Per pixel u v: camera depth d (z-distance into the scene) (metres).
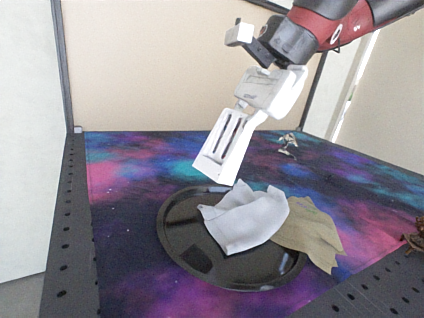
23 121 0.936
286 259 0.444
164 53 1.015
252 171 0.841
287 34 0.361
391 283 0.432
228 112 0.452
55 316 0.295
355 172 1.003
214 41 1.106
